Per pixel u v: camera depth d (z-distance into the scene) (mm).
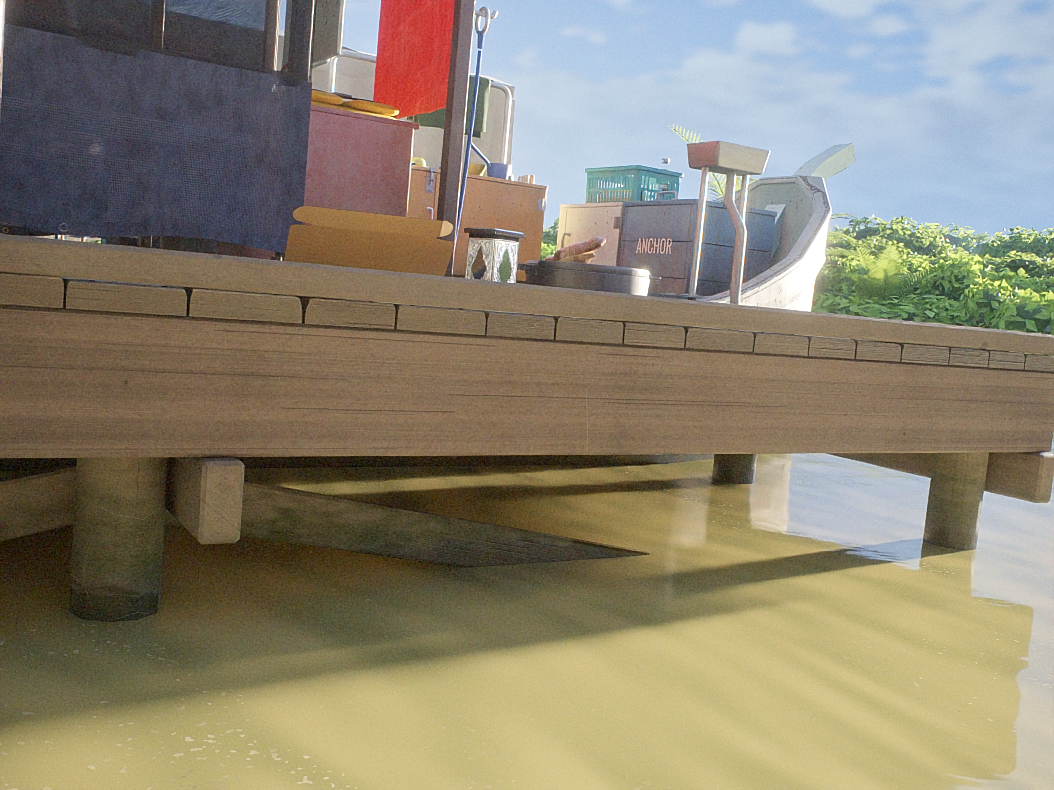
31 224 2363
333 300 1546
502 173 4641
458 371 1671
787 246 4732
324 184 2932
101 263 1369
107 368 1394
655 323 1870
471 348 1678
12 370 1334
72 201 2401
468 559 1987
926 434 2300
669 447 1920
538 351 1745
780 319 2020
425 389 1644
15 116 2316
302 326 1528
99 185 2428
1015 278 23896
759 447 2040
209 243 2749
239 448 1501
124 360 1404
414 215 4372
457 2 2871
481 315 1678
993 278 23633
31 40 2318
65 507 1599
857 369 2157
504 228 4604
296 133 2656
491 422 1715
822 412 2119
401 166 3045
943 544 2576
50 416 1365
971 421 2377
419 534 1925
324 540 1828
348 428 1585
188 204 2534
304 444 1552
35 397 1352
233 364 1481
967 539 2563
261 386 1506
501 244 1880
